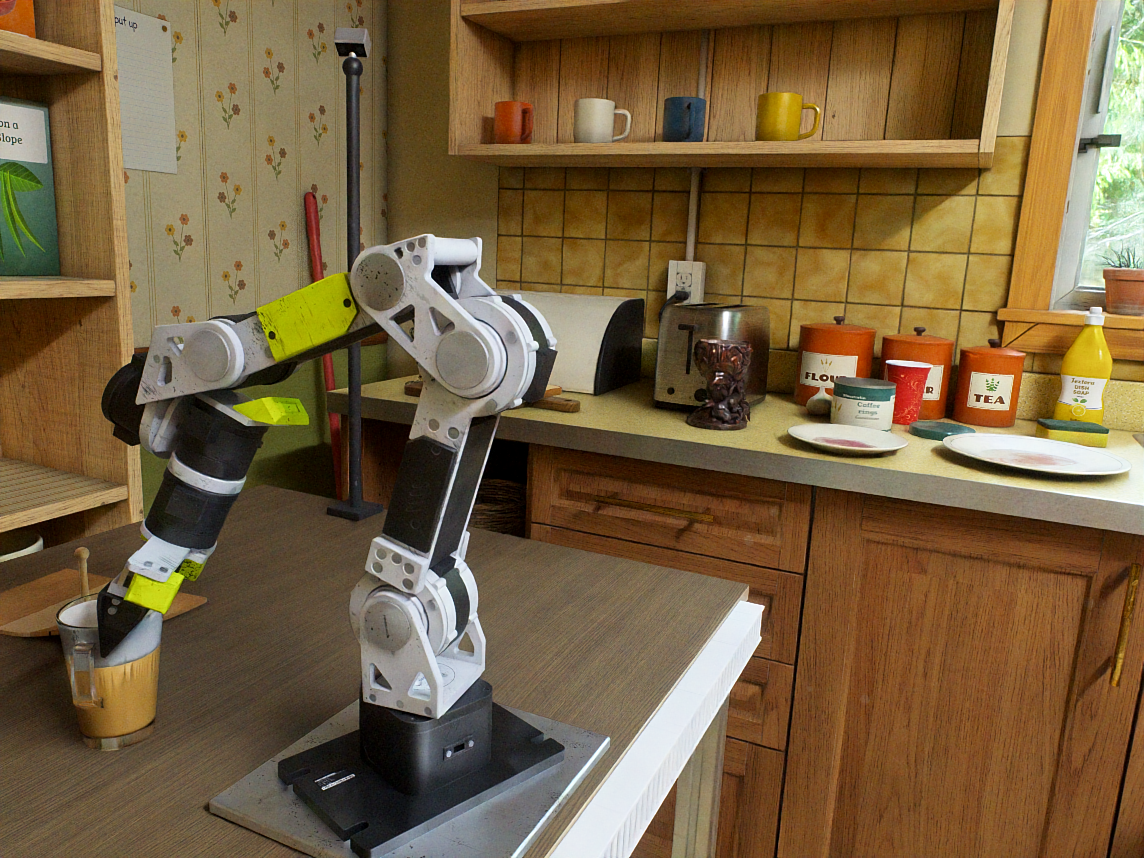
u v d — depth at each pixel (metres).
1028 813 1.237
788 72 1.738
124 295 1.221
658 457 1.343
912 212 1.699
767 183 1.806
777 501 1.316
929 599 1.243
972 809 1.266
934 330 1.715
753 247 1.840
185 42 1.616
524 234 2.067
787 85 1.743
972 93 1.606
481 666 0.660
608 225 1.973
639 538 1.425
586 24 1.796
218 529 0.669
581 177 1.981
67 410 1.301
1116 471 1.163
